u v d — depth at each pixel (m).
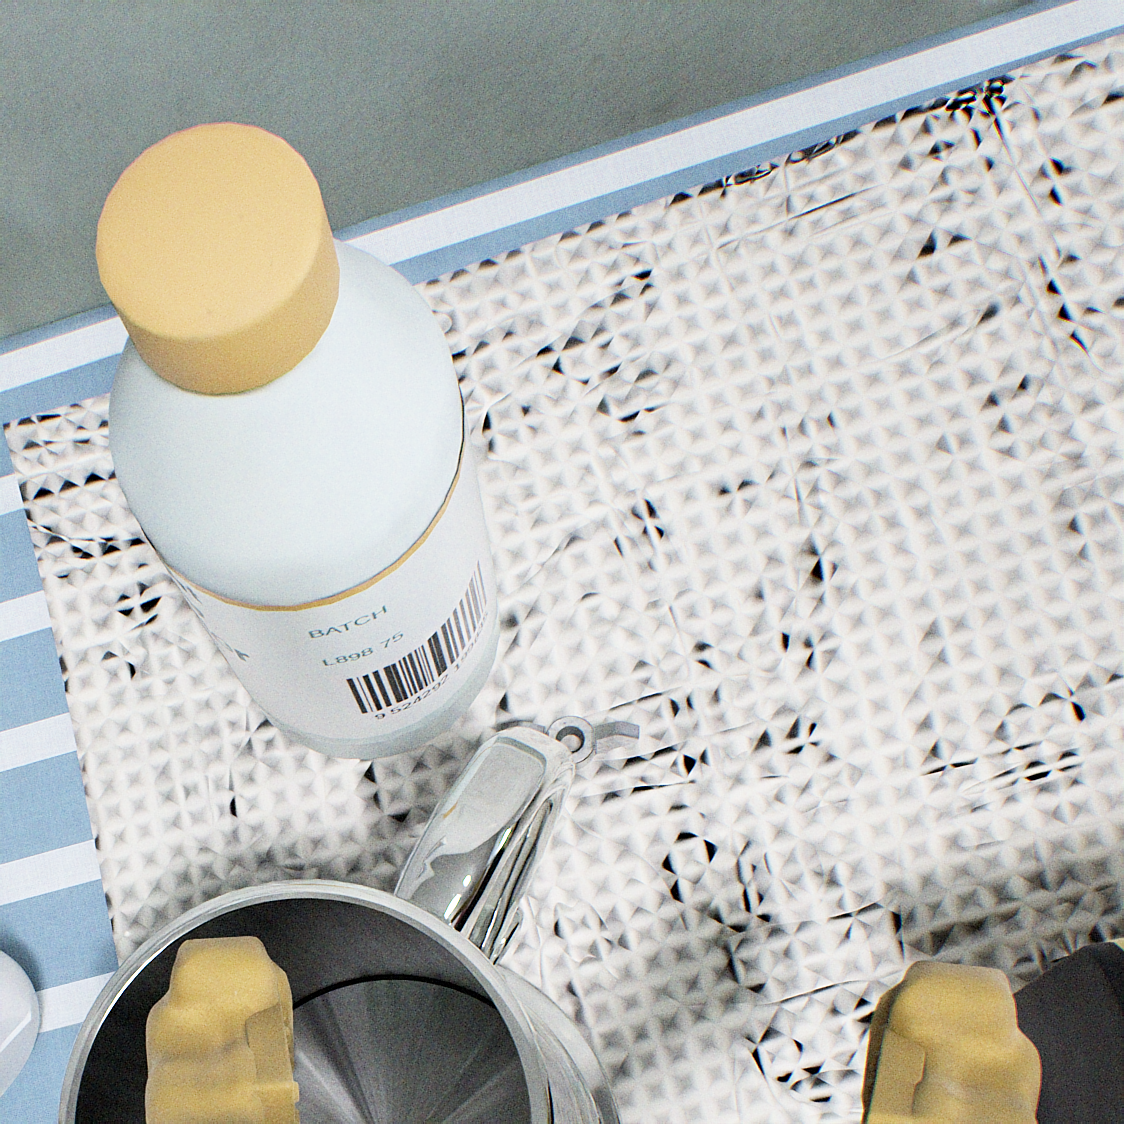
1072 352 0.385
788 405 0.397
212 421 0.271
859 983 0.373
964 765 0.376
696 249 0.408
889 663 0.383
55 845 0.422
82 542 0.432
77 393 0.441
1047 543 0.379
